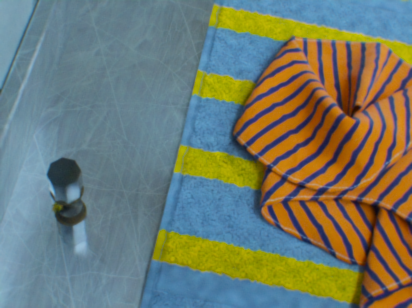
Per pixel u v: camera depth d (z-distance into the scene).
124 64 0.571
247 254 0.496
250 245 0.499
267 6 0.606
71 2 0.560
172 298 0.477
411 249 0.498
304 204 0.513
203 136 0.539
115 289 0.481
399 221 0.503
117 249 0.495
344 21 0.604
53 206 0.461
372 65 0.557
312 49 0.584
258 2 0.607
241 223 0.507
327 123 0.522
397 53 0.592
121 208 0.510
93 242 0.496
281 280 0.488
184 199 0.513
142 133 0.541
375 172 0.517
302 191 0.514
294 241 0.503
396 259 0.490
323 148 0.529
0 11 0.451
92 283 0.482
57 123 0.540
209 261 0.491
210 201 0.513
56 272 0.484
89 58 0.571
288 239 0.504
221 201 0.514
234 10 0.601
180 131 0.545
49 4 0.518
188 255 0.492
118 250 0.495
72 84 0.558
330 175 0.522
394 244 0.495
